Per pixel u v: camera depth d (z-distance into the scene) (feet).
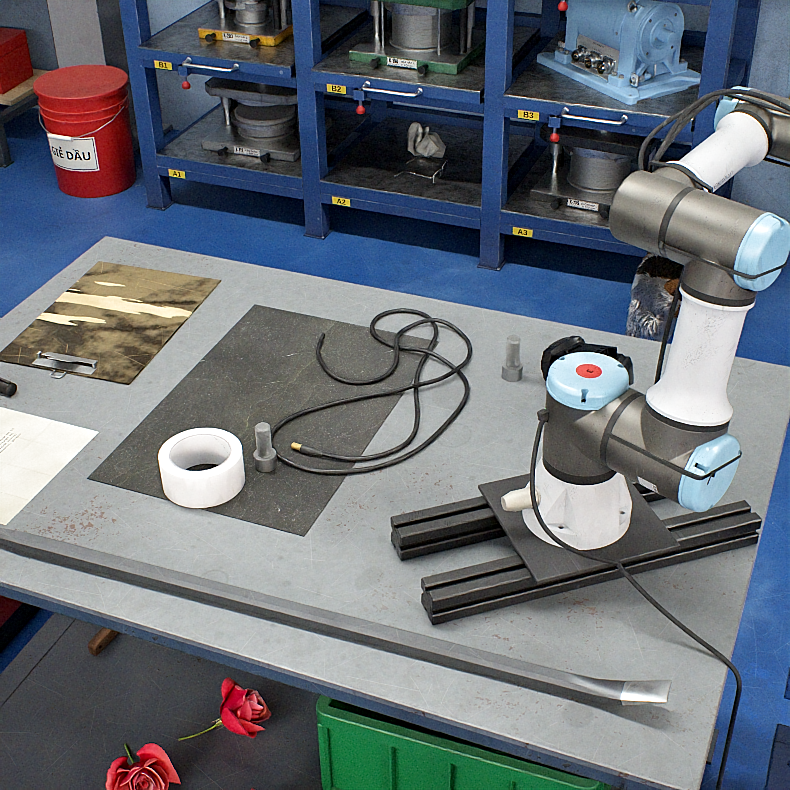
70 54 13.894
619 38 10.791
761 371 5.894
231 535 4.986
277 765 6.372
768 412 5.620
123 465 5.370
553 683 4.253
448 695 4.279
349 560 4.852
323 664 4.406
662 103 10.743
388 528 5.005
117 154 13.434
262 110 13.021
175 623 4.586
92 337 6.226
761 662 7.852
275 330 6.267
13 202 13.526
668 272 10.263
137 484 5.260
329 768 6.077
